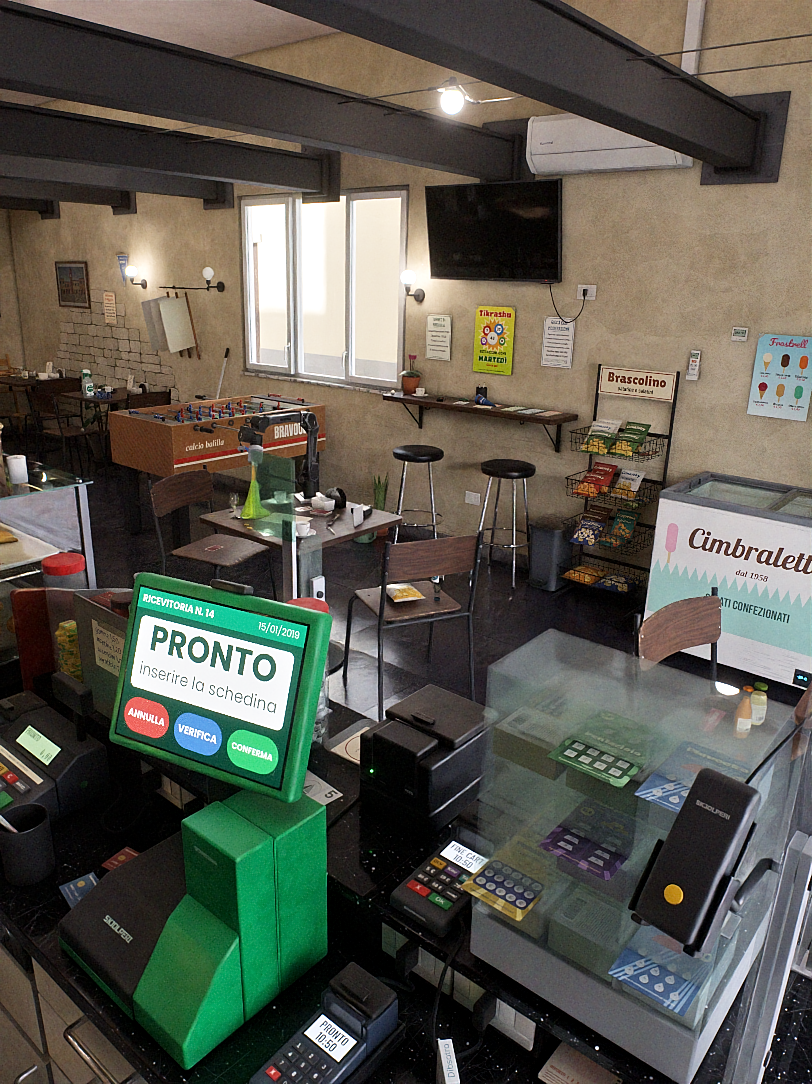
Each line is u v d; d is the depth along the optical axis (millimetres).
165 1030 947
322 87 3482
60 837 1336
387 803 1204
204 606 1055
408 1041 994
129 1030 995
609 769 746
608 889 813
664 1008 802
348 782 1303
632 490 4603
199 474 4353
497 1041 997
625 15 4169
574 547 5122
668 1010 799
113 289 7774
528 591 4991
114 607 1369
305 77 5643
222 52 5925
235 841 956
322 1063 909
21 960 1237
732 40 3876
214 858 956
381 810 1217
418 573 3329
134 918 1078
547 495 5162
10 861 1210
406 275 5266
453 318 5312
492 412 4917
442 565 3361
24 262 8768
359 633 4335
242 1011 996
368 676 3871
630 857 813
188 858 999
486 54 2167
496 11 2159
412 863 1125
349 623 3730
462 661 4050
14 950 1249
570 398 4898
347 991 964
